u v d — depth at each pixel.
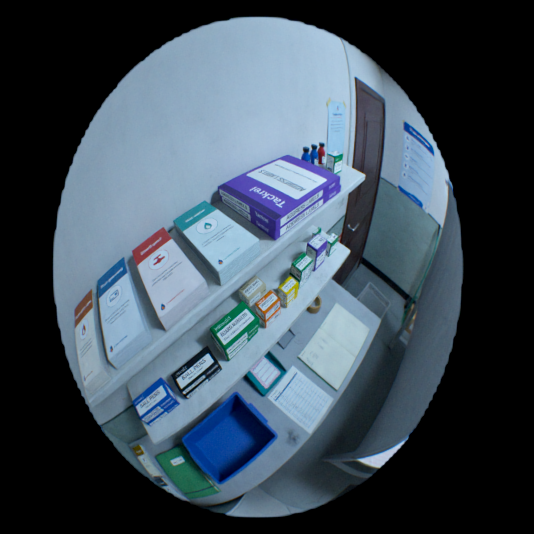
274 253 0.427
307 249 0.812
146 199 0.399
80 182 0.227
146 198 0.398
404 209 1.760
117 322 0.280
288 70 0.475
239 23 0.247
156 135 0.342
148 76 0.230
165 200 0.439
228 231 0.412
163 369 0.596
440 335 0.444
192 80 0.323
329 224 1.205
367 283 2.435
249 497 0.636
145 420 0.428
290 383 0.971
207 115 0.407
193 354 0.638
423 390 0.373
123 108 0.235
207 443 0.760
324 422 1.467
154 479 0.474
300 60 0.473
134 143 0.310
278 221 0.407
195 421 0.841
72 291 0.289
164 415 0.483
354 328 1.119
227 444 0.764
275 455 0.722
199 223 0.439
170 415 0.492
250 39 0.324
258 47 0.360
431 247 1.556
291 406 0.889
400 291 2.216
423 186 1.374
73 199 0.223
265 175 0.541
